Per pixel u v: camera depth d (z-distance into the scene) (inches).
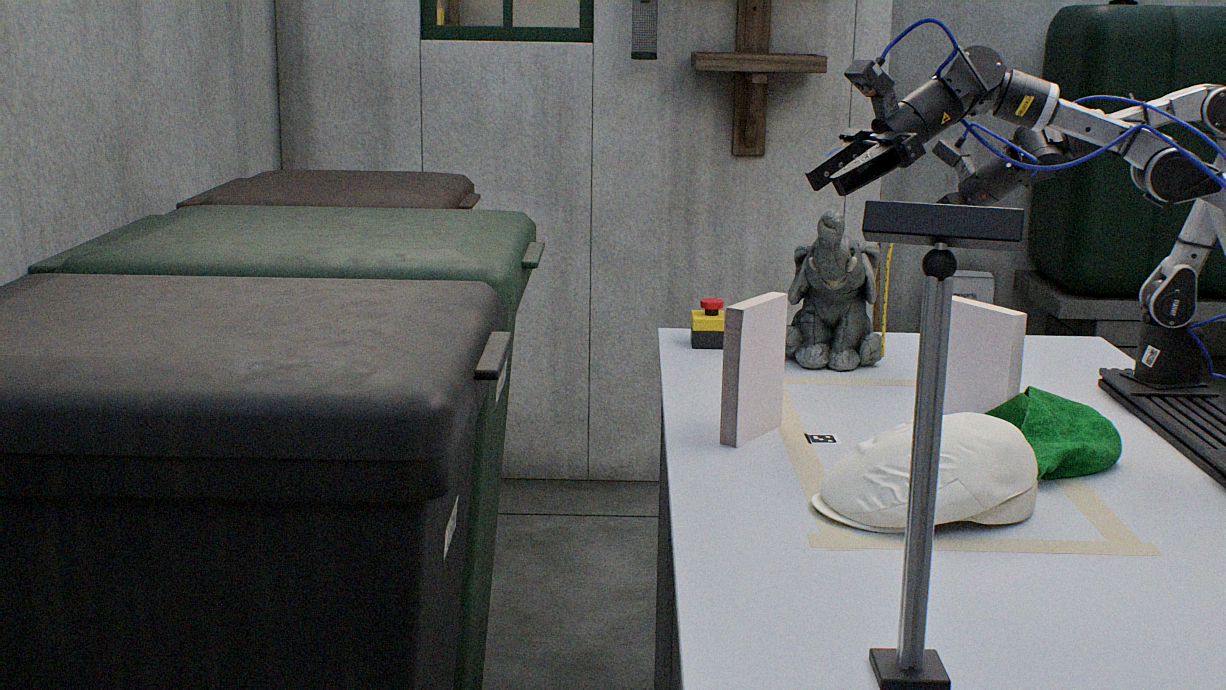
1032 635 49.15
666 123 147.41
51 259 76.29
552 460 156.78
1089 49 183.71
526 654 114.62
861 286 86.03
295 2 144.73
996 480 58.73
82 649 51.72
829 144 147.78
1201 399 76.63
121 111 101.56
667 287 151.76
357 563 50.57
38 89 87.16
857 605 51.40
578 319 152.74
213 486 49.09
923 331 42.90
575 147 148.13
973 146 213.31
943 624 49.92
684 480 64.84
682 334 94.33
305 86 146.84
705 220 149.91
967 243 41.86
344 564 50.59
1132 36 180.78
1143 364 77.90
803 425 73.84
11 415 48.35
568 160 148.47
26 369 50.32
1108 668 46.75
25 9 85.06
